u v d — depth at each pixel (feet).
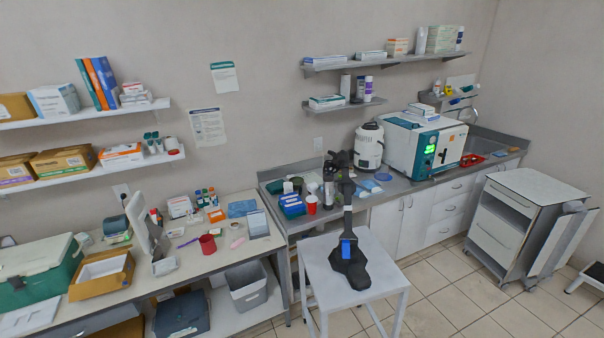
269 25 5.367
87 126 4.828
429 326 6.169
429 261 7.880
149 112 5.144
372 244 5.009
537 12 6.855
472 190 7.587
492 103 8.401
